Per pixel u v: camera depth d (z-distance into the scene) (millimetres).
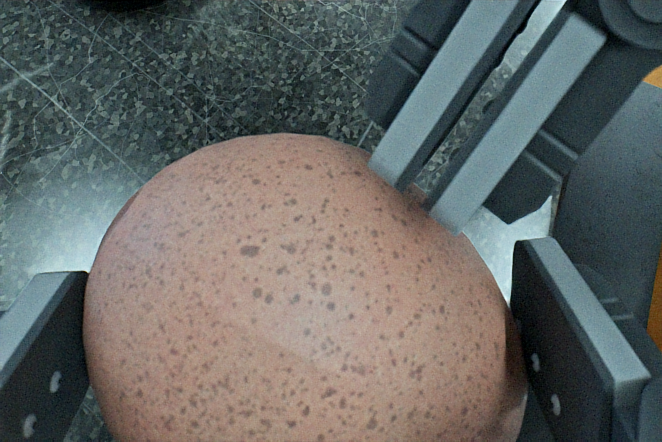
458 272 96
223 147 102
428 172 258
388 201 97
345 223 89
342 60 273
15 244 224
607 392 77
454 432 86
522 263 108
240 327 78
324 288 82
